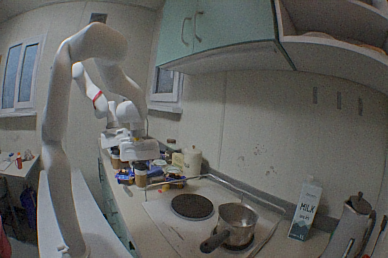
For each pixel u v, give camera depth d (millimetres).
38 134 978
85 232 429
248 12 427
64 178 284
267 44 418
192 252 393
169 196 728
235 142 845
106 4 1287
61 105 273
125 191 669
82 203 591
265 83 688
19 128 722
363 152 239
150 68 1765
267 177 680
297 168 551
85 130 1426
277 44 391
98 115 793
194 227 511
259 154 723
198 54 673
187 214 564
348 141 325
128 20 1531
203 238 458
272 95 660
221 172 918
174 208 592
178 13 775
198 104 1088
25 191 698
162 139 1494
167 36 865
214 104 970
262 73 697
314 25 369
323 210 405
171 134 1365
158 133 1561
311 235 384
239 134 824
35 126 935
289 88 583
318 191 354
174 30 803
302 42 305
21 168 555
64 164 286
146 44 1747
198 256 378
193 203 649
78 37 273
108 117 845
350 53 169
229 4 489
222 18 524
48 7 693
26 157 706
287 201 573
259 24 400
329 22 277
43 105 1000
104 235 466
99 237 443
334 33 306
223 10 516
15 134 664
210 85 995
